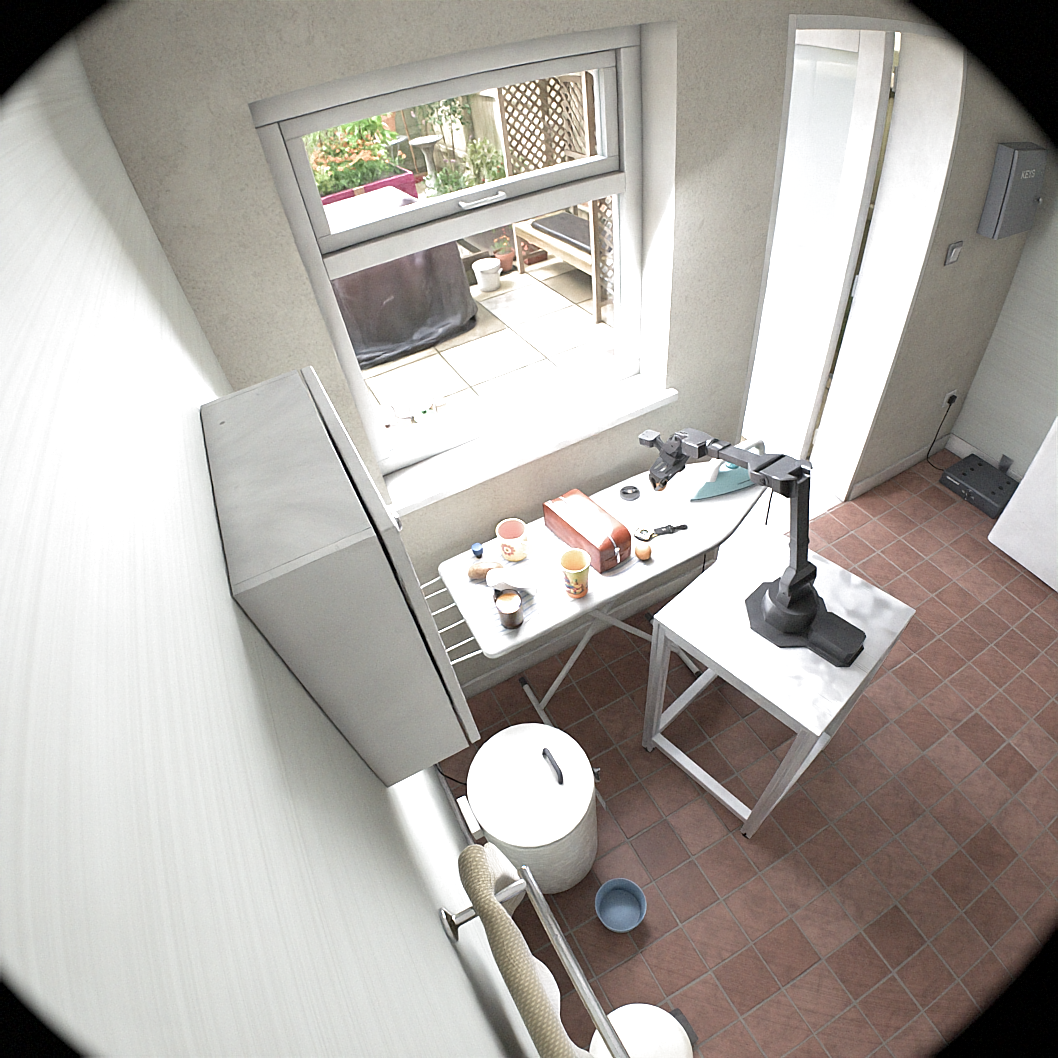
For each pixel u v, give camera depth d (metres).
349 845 0.481
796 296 2.511
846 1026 1.455
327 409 0.669
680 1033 1.266
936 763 1.937
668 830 1.941
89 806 0.178
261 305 1.123
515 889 0.738
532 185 1.355
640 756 2.134
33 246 0.333
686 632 1.488
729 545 2.760
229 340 1.137
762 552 1.632
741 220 1.502
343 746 0.664
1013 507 2.334
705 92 1.226
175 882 0.205
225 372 1.173
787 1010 1.520
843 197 2.070
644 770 2.096
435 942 0.614
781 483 1.221
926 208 1.848
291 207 1.143
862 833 1.829
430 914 0.671
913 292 2.047
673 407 1.851
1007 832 1.726
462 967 0.689
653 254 1.548
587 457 1.819
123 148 0.852
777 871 1.796
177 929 0.190
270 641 0.536
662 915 1.762
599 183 1.402
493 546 1.759
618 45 1.199
